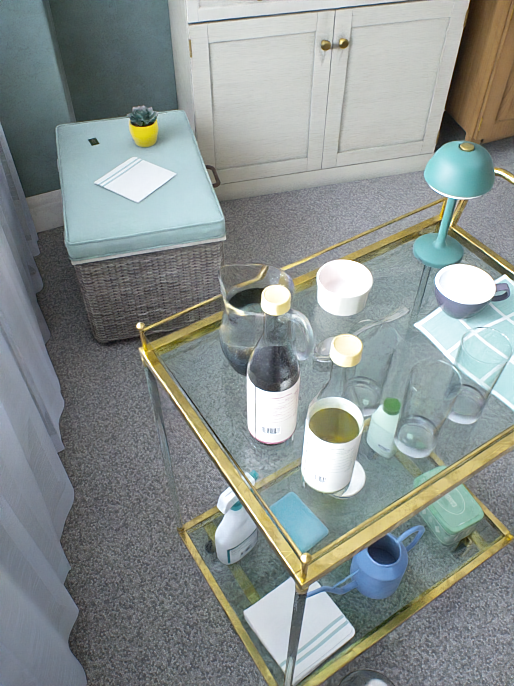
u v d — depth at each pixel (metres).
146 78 2.524
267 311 0.690
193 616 1.435
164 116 2.065
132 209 1.726
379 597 1.350
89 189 1.790
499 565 1.517
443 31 2.218
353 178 2.581
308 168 2.484
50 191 2.290
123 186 1.789
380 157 2.535
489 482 1.666
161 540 1.556
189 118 2.347
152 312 1.892
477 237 2.350
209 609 1.446
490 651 1.388
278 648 1.272
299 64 2.170
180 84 2.413
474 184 0.981
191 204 1.741
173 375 0.898
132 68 2.481
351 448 0.734
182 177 1.828
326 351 0.985
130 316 1.880
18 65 1.952
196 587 1.479
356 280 1.078
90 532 1.570
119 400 1.842
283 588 1.352
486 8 2.285
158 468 1.691
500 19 2.220
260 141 2.350
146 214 1.711
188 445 1.740
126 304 1.856
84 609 1.445
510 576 1.499
